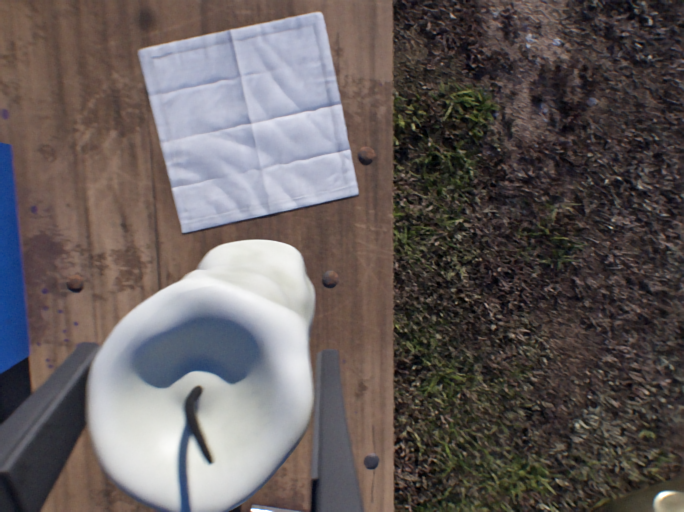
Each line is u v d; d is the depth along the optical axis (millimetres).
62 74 399
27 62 396
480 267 1015
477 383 1038
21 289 393
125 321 87
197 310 87
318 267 426
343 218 422
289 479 448
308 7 401
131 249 418
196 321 88
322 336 434
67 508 442
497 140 997
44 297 419
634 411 1078
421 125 981
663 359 1065
